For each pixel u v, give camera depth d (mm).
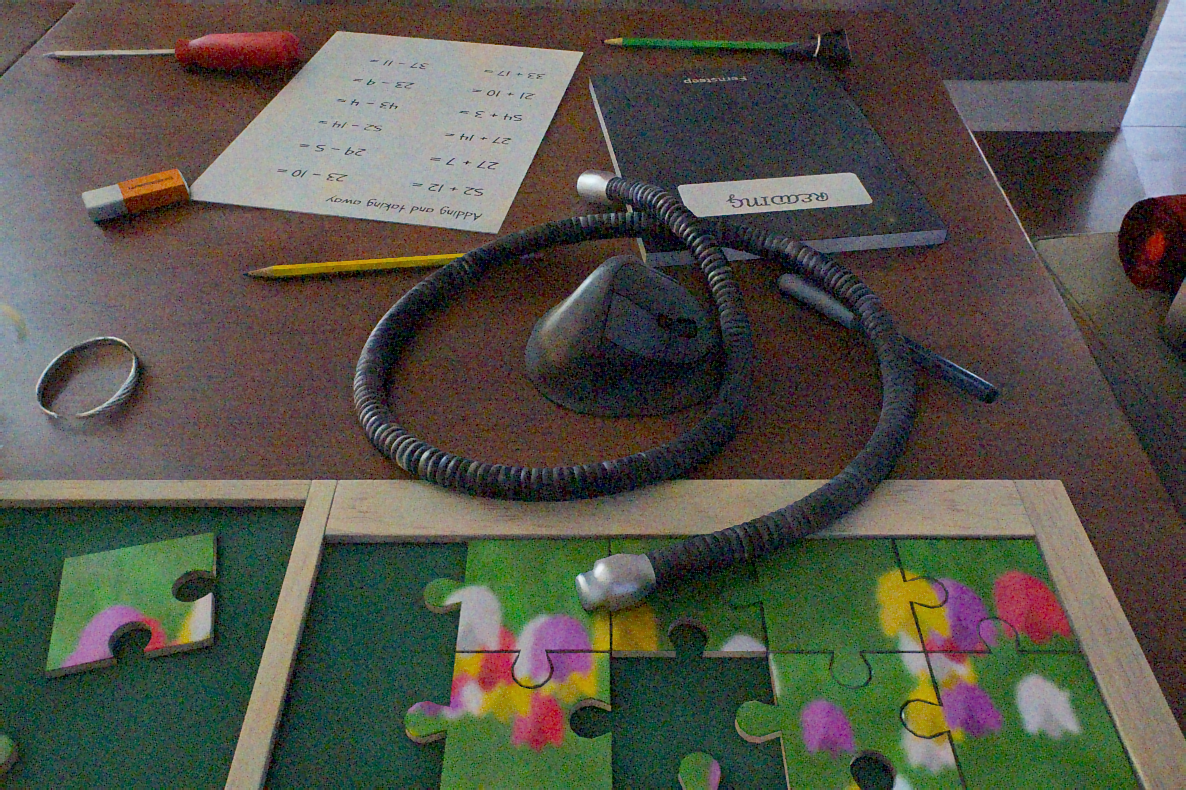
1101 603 415
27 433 504
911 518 449
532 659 396
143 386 531
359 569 434
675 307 512
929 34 2222
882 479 458
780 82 777
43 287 595
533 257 614
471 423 511
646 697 389
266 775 364
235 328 567
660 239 616
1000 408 520
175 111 761
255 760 363
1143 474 486
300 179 687
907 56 839
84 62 823
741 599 417
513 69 817
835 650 399
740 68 795
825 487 442
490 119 753
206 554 434
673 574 410
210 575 429
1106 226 2045
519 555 434
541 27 882
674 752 372
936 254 624
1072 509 453
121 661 400
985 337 563
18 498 456
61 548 443
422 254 622
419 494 458
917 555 435
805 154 694
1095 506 471
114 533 449
